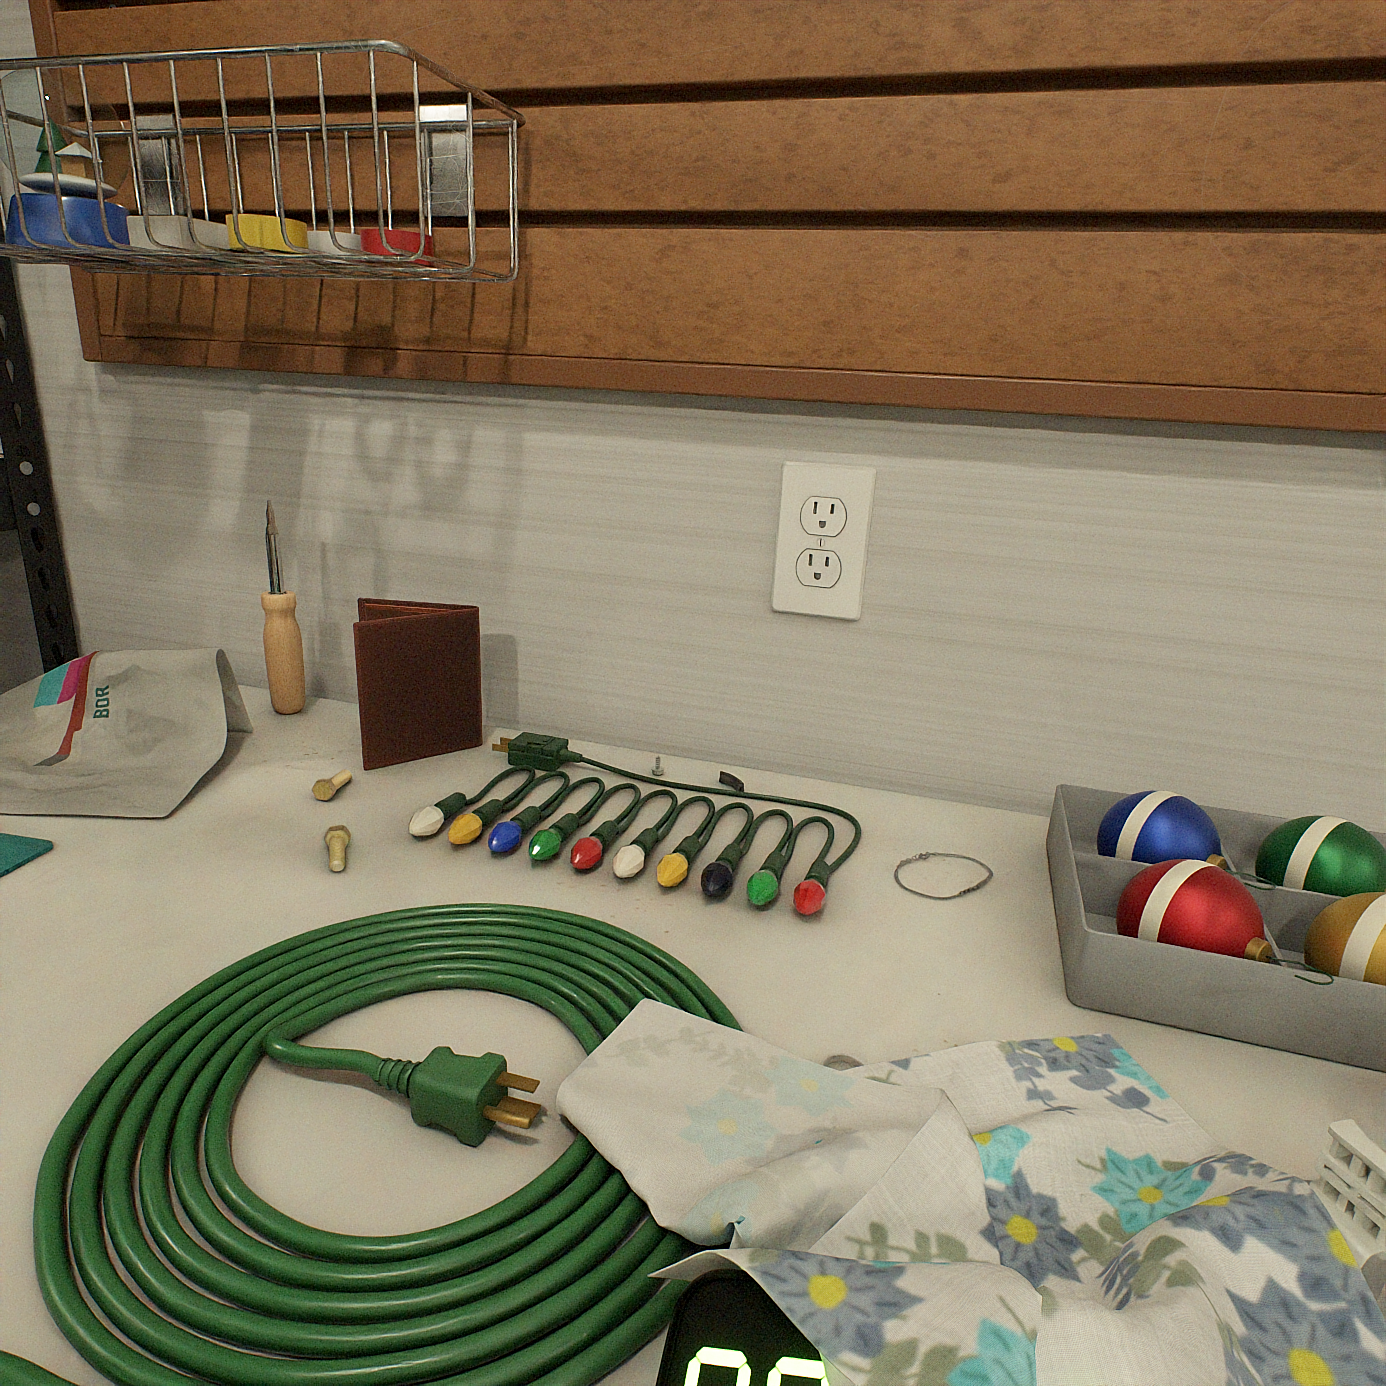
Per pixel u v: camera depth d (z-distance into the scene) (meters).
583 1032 0.412
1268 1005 0.429
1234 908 0.439
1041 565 0.651
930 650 0.691
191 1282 0.299
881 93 0.591
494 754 0.729
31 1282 0.296
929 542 0.668
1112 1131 0.373
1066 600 0.653
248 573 0.855
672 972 0.462
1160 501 0.617
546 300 0.678
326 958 0.456
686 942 0.496
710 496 0.706
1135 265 0.565
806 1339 0.252
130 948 0.466
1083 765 0.683
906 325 0.613
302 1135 0.358
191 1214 0.315
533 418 0.729
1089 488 0.627
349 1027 0.418
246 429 0.809
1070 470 0.627
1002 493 0.644
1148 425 0.606
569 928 0.489
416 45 0.652
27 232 0.599
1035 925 0.530
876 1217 0.321
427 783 0.671
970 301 0.598
